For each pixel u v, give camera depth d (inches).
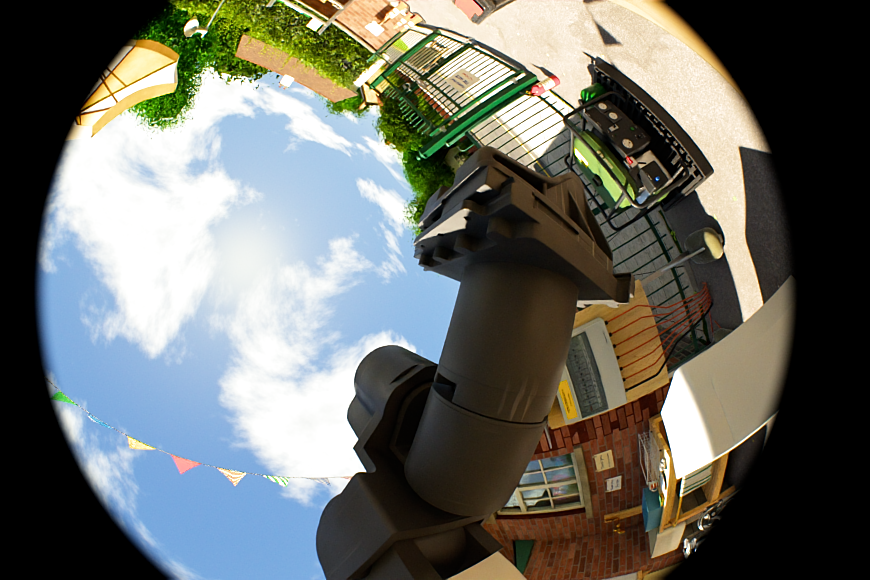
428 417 3.19
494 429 2.46
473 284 3.35
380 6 72.93
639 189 28.41
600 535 32.25
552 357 2.61
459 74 70.39
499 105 66.61
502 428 2.44
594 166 34.51
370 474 2.96
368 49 112.41
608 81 22.70
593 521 37.95
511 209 2.10
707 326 27.40
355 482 2.69
